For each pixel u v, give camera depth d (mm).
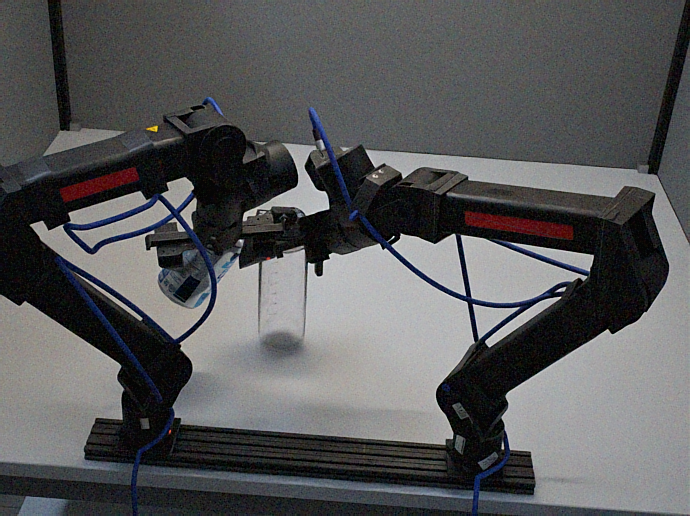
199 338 1496
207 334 1506
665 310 1634
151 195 1080
